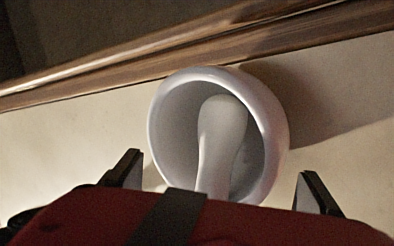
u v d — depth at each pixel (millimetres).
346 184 222
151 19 1244
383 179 208
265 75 236
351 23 197
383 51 191
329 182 229
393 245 87
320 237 85
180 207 89
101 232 79
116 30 1363
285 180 248
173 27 228
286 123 209
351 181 220
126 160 151
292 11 213
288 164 243
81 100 368
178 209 88
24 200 518
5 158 518
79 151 395
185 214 86
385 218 214
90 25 1446
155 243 71
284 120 205
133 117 326
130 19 1304
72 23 1512
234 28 241
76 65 300
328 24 204
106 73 333
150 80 303
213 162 214
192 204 92
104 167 375
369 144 208
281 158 194
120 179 135
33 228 80
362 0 191
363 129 208
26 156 476
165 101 235
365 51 196
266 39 229
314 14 208
